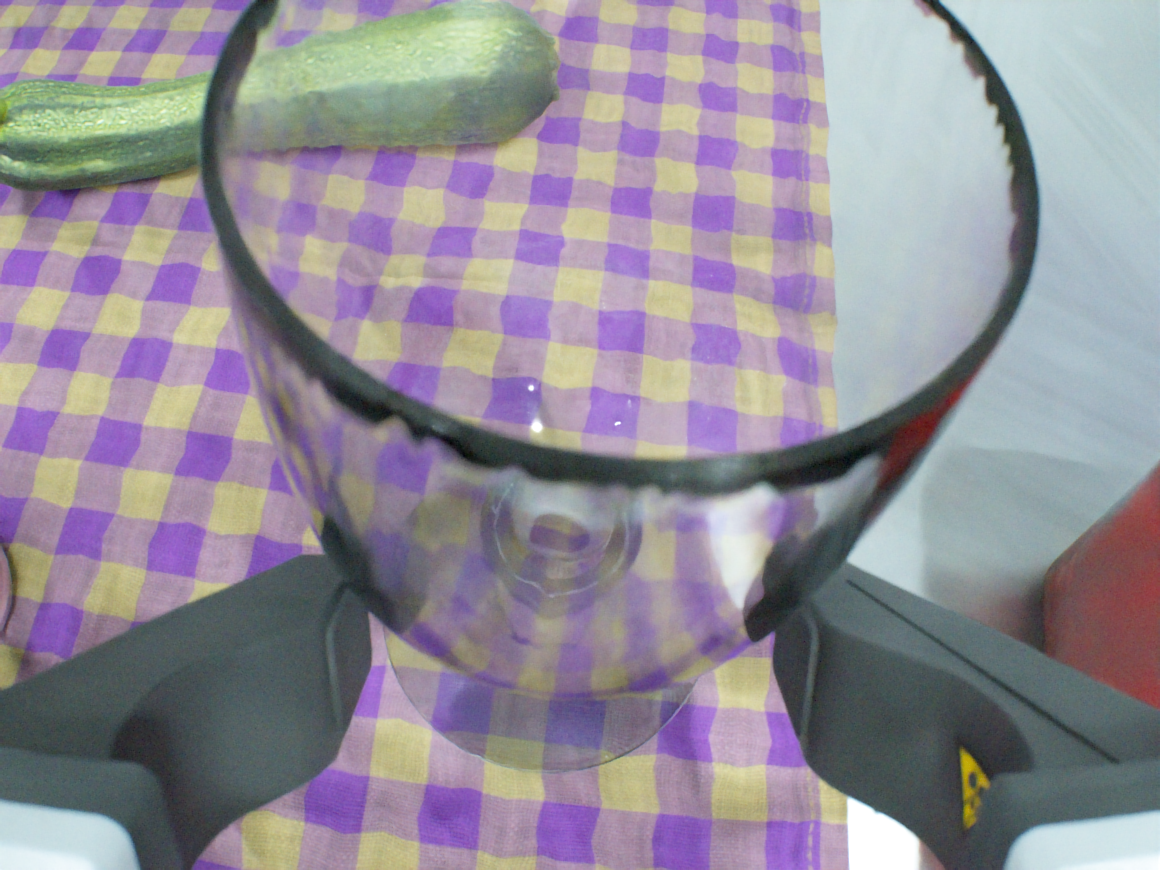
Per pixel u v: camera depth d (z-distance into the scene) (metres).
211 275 0.230
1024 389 0.236
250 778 0.101
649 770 0.185
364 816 0.176
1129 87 0.302
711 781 0.185
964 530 0.216
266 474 0.207
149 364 0.217
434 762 0.182
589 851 0.176
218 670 0.095
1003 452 0.226
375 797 0.178
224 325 0.224
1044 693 0.087
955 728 0.093
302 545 0.200
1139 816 0.054
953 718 0.093
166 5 0.278
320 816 0.175
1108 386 0.239
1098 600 0.176
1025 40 0.307
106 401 0.212
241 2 0.280
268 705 0.101
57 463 0.204
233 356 0.220
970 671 0.093
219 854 0.170
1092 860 0.050
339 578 0.117
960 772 0.091
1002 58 0.300
